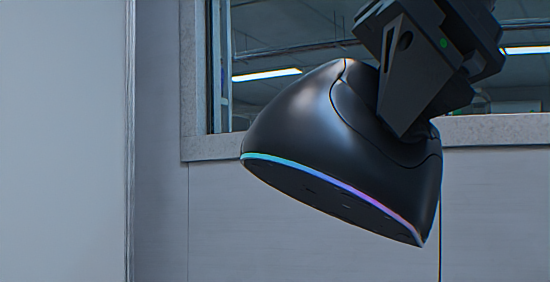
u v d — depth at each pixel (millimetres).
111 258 1784
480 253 1287
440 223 1363
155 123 1903
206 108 1829
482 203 1283
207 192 1785
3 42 1528
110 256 1781
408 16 314
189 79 1812
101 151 1755
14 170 1559
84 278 1717
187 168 1829
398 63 325
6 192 1544
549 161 1170
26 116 1581
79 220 1704
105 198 1766
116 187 1794
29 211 1592
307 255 1585
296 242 1606
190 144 1811
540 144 1181
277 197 1641
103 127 1759
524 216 1214
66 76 1667
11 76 1547
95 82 1737
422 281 1384
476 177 1292
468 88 340
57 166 1651
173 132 1860
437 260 1359
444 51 311
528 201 1207
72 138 1684
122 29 1804
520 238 1221
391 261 1436
